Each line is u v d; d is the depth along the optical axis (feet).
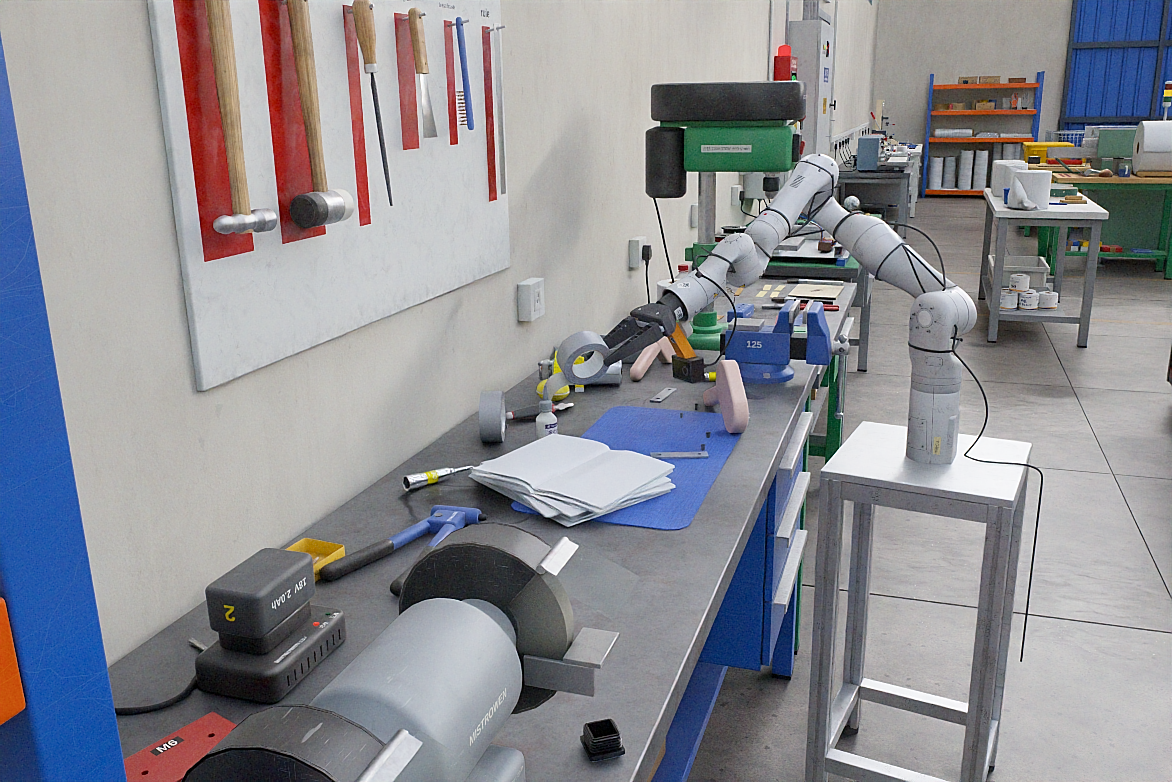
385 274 5.445
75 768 1.652
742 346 7.254
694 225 12.637
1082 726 7.765
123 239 3.691
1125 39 44.789
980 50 46.986
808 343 7.112
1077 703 8.060
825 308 10.348
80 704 1.652
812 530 11.386
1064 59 45.976
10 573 1.504
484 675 2.505
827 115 21.804
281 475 4.735
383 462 5.651
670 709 3.460
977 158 46.923
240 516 4.463
